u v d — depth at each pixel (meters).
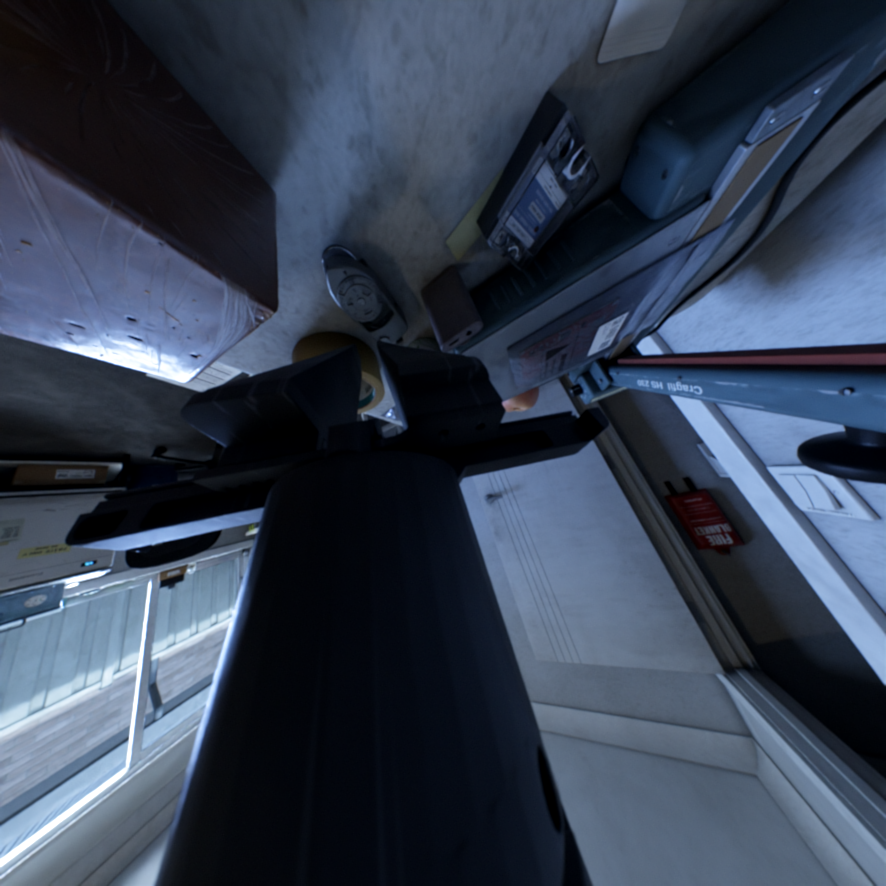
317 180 0.112
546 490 1.261
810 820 0.691
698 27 0.101
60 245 0.056
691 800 0.810
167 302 0.074
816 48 0.090
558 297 0.164
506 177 0.126
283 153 0.101
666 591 0.967
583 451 1.196
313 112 0.093
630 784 0.891
